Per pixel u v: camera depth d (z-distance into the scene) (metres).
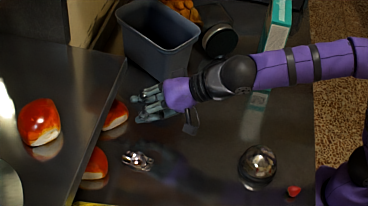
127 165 0.906
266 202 0.882
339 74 0.797
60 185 0.669
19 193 0.562
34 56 0.874
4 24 0.902
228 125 1.022
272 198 0.891
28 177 0.670
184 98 0.849
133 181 0.880
